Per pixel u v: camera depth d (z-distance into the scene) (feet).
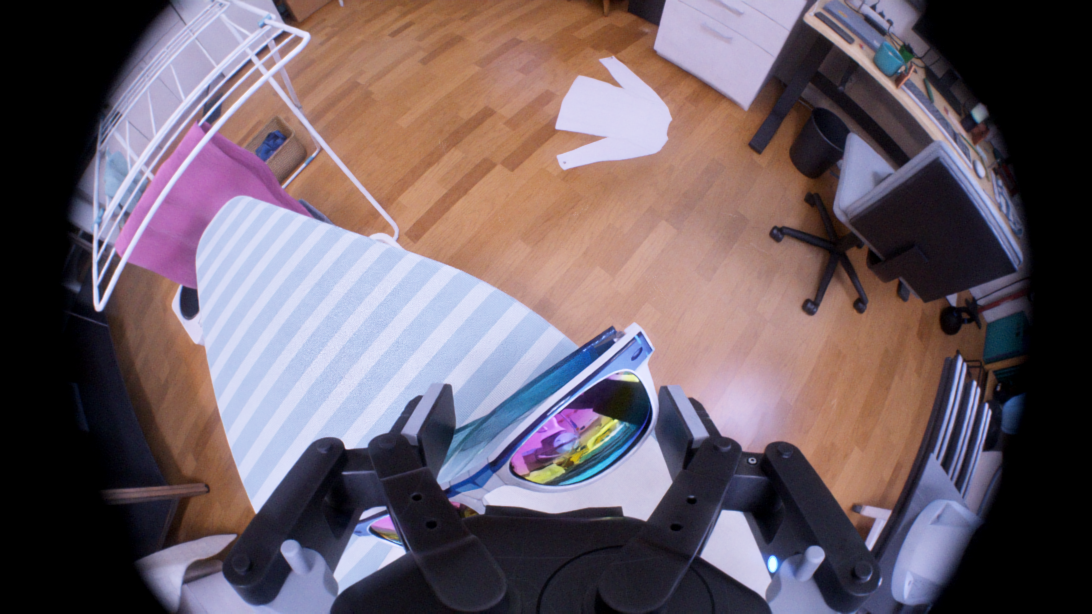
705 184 4.503
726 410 3.793
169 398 3.695
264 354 0.993
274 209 1.131
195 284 1.524
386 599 0.167
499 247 4.260
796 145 4.427
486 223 4.337
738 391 3.843
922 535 0.630
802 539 0.205
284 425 0.939
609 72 5.016
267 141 4.207
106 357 3.060
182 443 3.532
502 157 4.577
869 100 4.011
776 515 0.288
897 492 3.368
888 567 0.675
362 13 5.709
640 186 4.475
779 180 4.564
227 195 1.440
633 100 4.842
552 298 4.110
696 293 4.129
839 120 3.919
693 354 3.953
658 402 0.448
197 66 4.409
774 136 4.780
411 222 4.348
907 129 3.722
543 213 4.369
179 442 3.531
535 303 4.096
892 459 3.514
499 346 1.008
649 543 0.197
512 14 5.459
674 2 3.924
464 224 4.336
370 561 0.843
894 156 3.578
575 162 4.536
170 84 4.057
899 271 2.446
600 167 4.540
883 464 3.509
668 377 3.893
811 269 4.221
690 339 3.996
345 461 0.305
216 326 1.014
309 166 4.620
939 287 2.153
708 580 0.181
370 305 1.035
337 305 1.035
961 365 0.880
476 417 0.960
